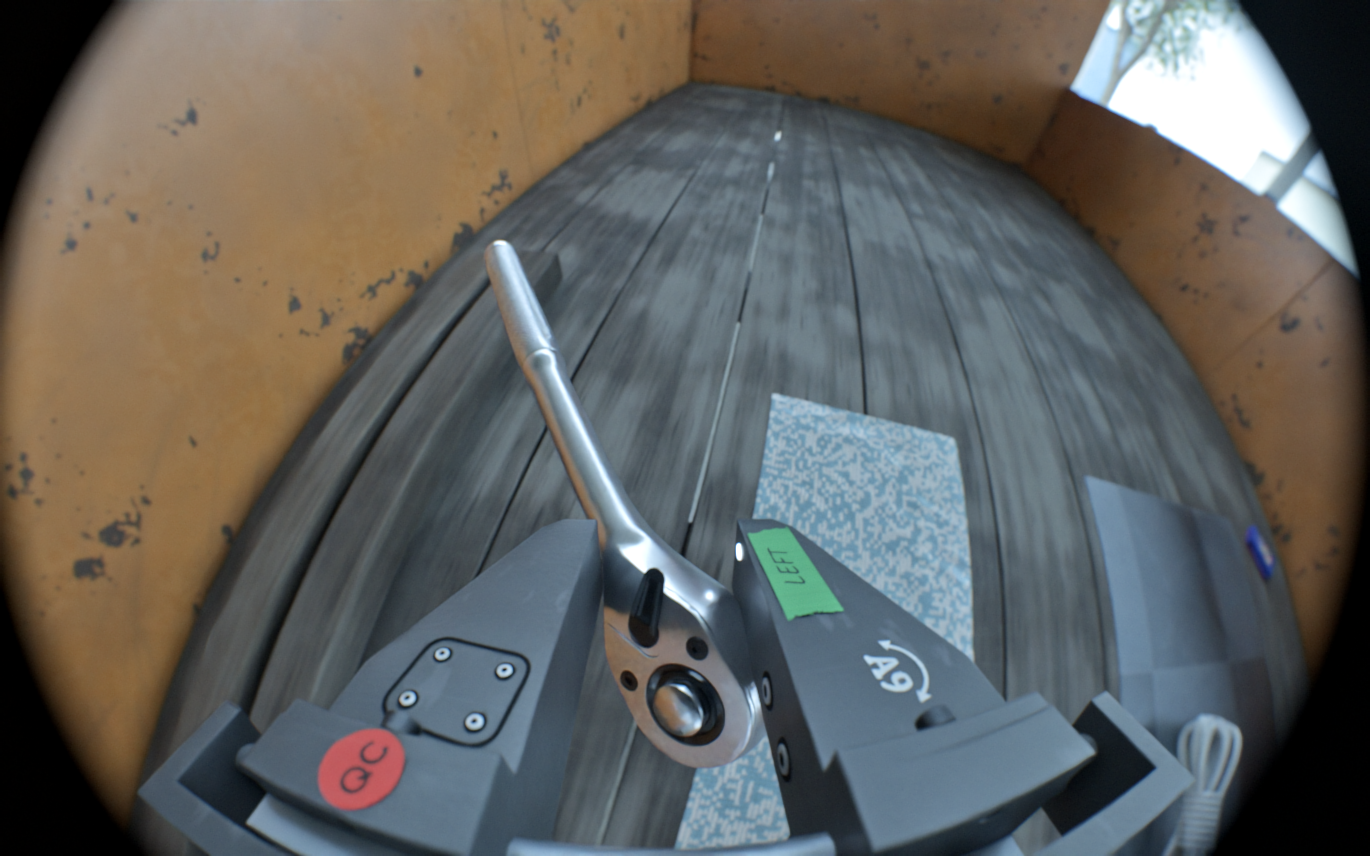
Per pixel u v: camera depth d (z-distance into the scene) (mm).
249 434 314
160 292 181
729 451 403
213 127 175
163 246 172
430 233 546
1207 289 522
